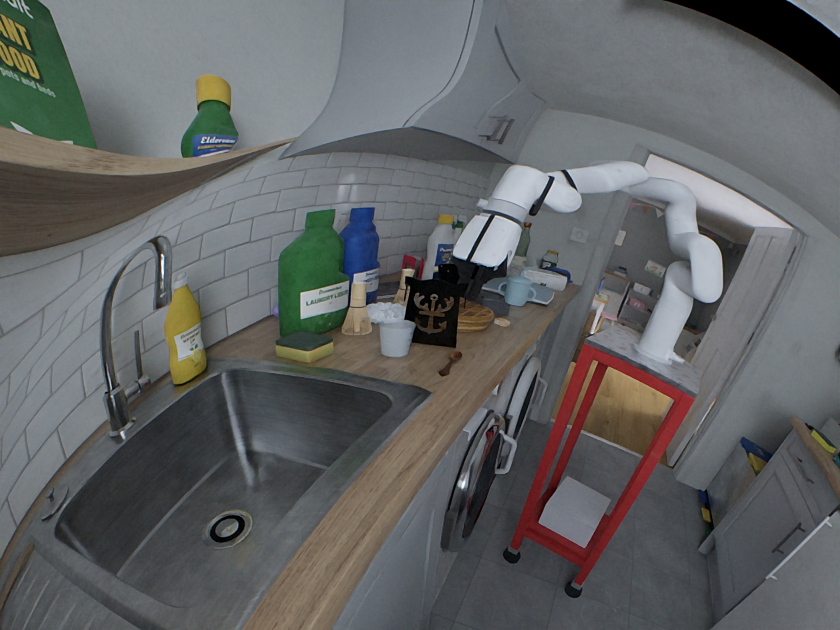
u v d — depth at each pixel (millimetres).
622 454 2297
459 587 1481
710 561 1892
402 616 876
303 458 632
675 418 865
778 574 1188
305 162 270
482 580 1521
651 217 3241
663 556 1847
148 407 411
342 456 408
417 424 472
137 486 428
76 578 258
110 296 149
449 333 610
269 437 607
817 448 1025
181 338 383
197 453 532
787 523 1225
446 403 515
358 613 533
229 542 516
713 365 1906
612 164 333
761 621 1224
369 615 590
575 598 1574
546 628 1468
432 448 448
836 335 1108
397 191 676
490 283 977
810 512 1089
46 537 261
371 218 519
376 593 586
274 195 335
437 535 892
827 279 824
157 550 480
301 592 312
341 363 541
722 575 1623
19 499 228
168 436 451
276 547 327
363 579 506
